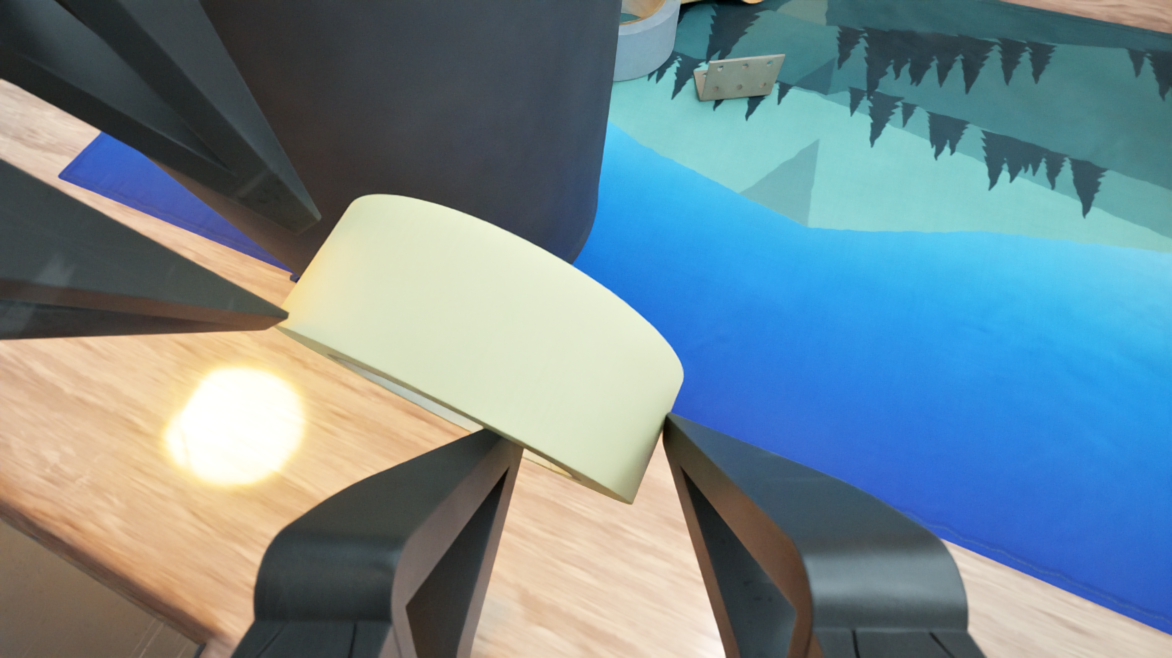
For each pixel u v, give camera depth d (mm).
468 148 208
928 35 462
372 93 169
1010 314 349
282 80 157
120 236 77
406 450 336
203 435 348
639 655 282
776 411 331
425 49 163
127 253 78
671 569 298
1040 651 272
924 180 398
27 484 341
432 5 152
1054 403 323
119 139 105
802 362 344
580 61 219
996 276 361
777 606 98
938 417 324
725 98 440
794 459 318
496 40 175
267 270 400
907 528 70
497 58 181
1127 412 319
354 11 144
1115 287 353
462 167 216
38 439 353
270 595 68
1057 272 360
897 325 351
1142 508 296
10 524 305
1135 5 463
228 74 99
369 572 68
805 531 71
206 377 365
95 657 273
